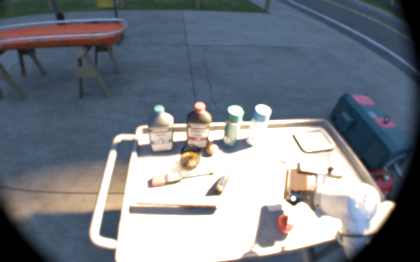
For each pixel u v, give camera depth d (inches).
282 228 23.11
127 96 97.62
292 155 34.31
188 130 32.15
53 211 51.17
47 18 212.27
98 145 72.28
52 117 82.54
